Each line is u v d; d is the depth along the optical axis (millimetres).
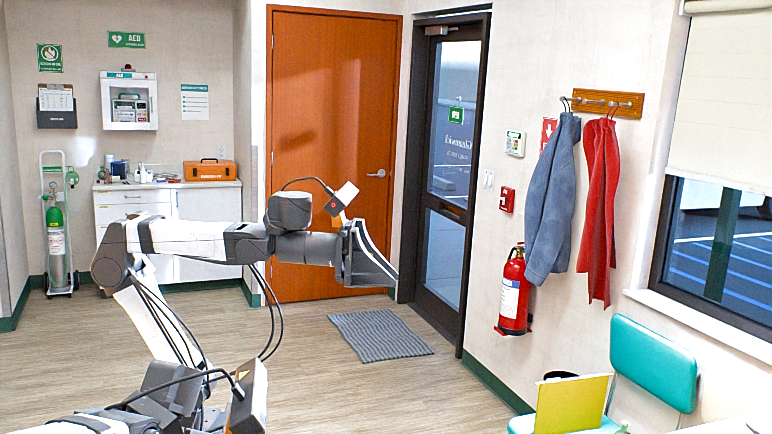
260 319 4399
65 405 3210
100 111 4656
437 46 4307
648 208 2470
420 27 4330
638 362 2400
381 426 3165
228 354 3854
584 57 2734
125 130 4754
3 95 4104
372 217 4810
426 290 4630
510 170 3309
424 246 4655
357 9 4375
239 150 4827
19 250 4399
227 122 5028
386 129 4678
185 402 705
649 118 2407
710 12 2213
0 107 3990
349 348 4019
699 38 2259
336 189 4641
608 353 2678
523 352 3273
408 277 4782
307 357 3867
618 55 2544
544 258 2783
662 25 2328
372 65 4516
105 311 4401
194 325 4246
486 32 3472
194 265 4761
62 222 4520
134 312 1101
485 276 3596
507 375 3427
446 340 4211
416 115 4480
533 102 3094
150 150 4856
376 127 4644
